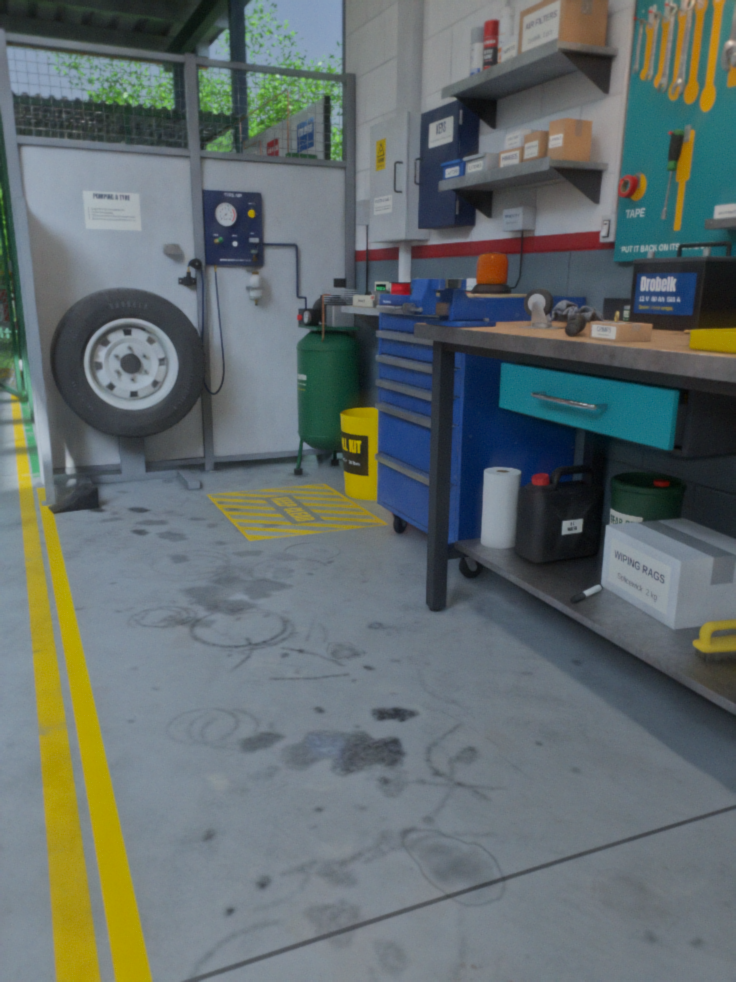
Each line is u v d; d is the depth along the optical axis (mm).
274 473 4465
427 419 2852
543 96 2883
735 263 2014
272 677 2170
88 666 2227
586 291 2763
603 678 2183
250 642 2378
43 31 8229
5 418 6118
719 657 1764
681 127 2290
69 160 3885
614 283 2634
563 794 1689
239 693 2085
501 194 3171
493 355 2146
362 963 1272
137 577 2890
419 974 1254
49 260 3951
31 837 1552
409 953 1292
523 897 1409
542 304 2147
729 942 1325
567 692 2106
